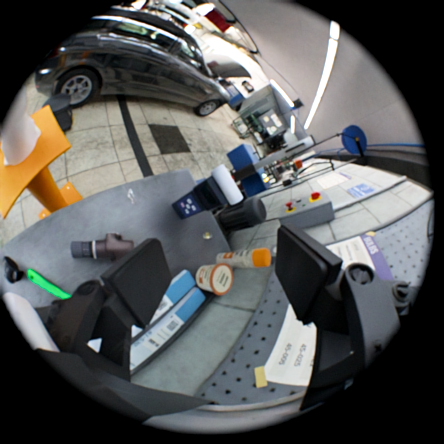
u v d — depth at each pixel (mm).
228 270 409
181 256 398
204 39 3182
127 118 1259
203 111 2452
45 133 122
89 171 856
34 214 361
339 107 797
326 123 1585
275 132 4864
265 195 1719
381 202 212
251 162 1095
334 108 944
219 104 2509
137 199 348
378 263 103
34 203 369
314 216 477
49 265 115
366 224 237
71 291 139
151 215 368
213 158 2412
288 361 89
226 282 386
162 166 1520
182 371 141
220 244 542
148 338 203
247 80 3876
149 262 53
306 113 2411
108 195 285
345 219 358
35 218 367
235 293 397
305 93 1551
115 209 293
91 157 881
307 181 1239
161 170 1494
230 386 77
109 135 1054
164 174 443
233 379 94
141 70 793
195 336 264
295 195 1050
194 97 1828
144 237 333
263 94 4640
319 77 691
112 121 1092
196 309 362
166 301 288
